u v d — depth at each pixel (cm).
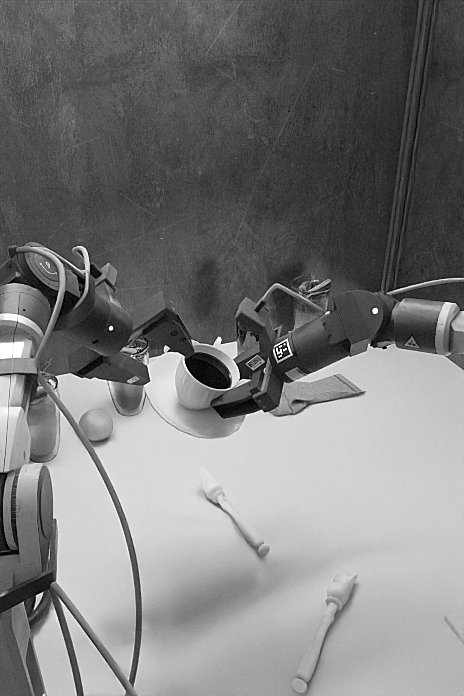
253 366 83.8
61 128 112.3
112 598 86.4
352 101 131.2
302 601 86.2
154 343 141.2
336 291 153.7
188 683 75.7
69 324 63.6
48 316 58.0
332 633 81.9
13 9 100.7
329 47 123.8
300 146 131.7
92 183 119.1
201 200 129.1
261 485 106.5
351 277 153.4
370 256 152.6
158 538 96.0
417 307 67.7
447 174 132.4
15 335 53.4
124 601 86.0
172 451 114.0
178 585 88.4
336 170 137.7
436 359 143.0
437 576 90.0
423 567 91.4
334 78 127.3
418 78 131.1
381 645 80.4
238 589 87.9
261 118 125.6
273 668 77.6
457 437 118.2
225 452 113.9
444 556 93.2
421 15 126.6
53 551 44.2
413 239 147.3
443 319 65.6
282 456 113.1
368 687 75.4
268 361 78.5
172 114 118.6
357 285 155.3
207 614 84.3
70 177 117.0
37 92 108.0
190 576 89.8
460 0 119.5
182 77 116.0
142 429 119.6
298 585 88.6
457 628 81.5
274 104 125.2
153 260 131.5
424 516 100.4
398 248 151.7
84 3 104.2
